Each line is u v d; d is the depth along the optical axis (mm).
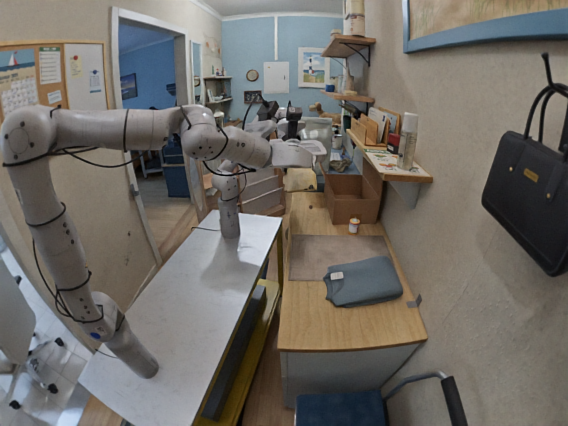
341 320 564
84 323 316
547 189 149
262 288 1370
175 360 568
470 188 392
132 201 1484
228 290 856
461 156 420
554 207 139
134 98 3896
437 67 465
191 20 1936
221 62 3086
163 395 453
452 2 308
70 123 259
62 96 731
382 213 974
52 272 258
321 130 1249
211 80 2817
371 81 1061
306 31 2834
